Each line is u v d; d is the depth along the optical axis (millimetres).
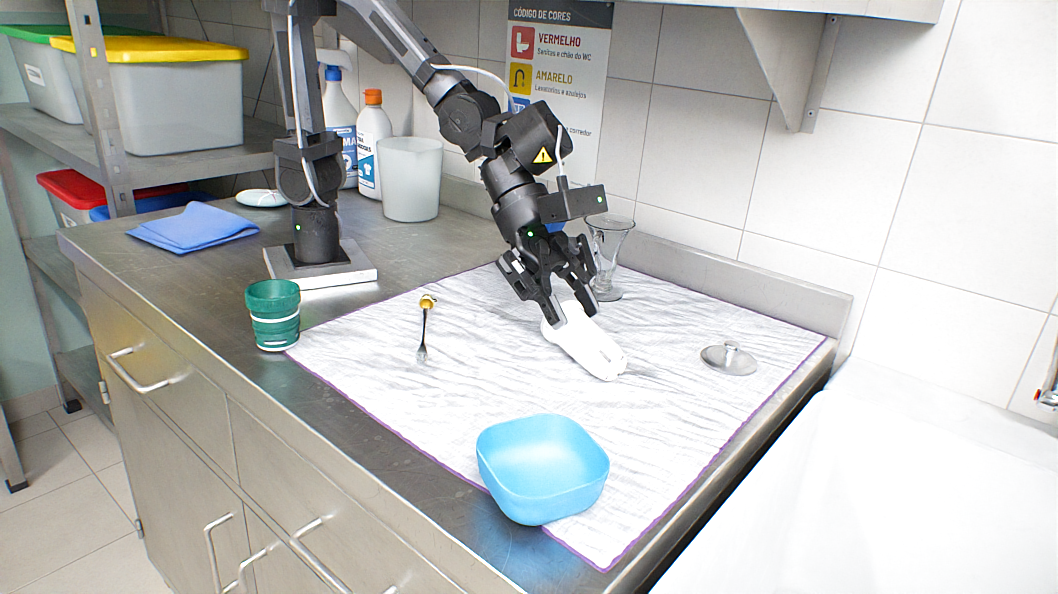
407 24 766
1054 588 666
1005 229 713
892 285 806
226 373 713
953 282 761
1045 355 721
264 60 1617
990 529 693
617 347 709
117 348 1044
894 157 765
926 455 719
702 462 598
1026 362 735
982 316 751
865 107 770
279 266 912
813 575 842
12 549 1543
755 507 645
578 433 564
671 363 762
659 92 940
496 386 693
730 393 710
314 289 892
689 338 823
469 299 889
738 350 757
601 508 535
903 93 740
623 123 994
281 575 828
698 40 880
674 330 842
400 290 906
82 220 1953
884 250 801
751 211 899
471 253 1053
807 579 849
